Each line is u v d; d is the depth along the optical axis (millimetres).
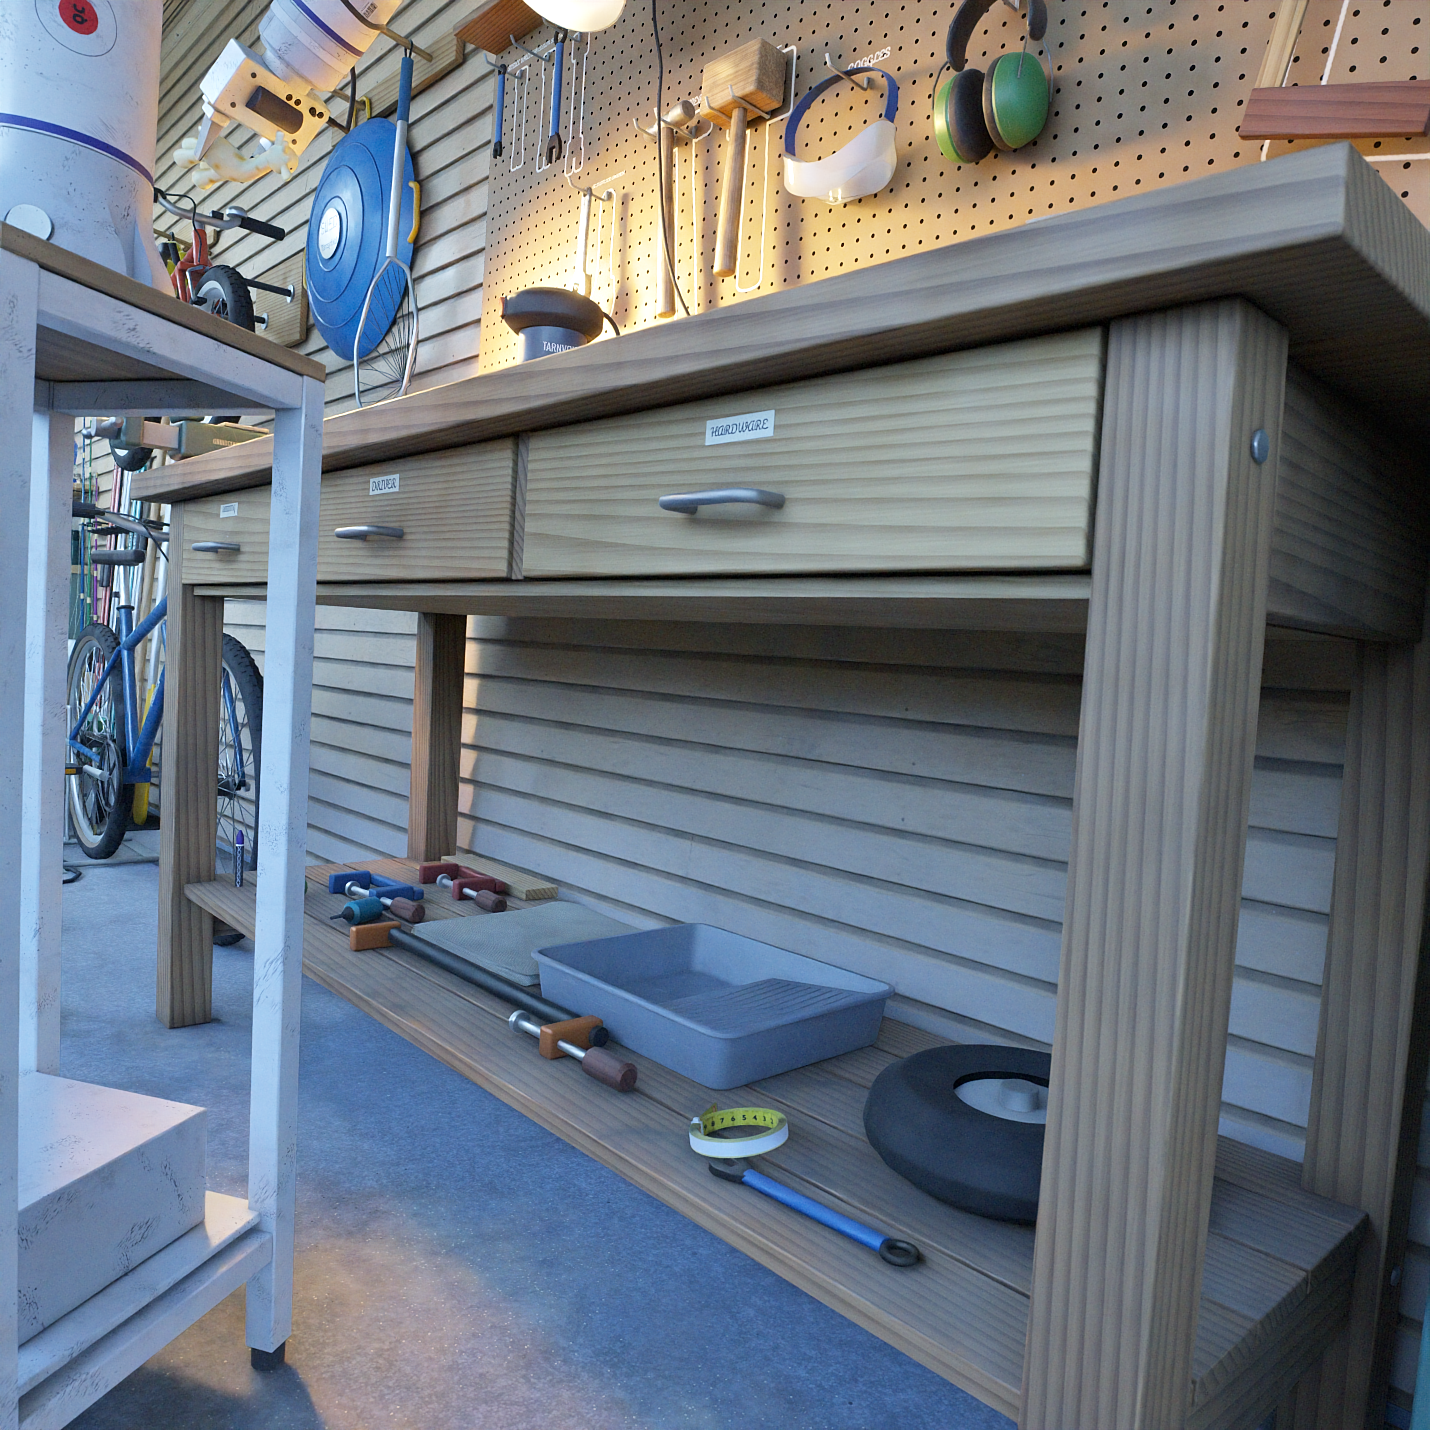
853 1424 941
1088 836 586
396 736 2403
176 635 1728
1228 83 1057
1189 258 500
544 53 1937
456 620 2053
